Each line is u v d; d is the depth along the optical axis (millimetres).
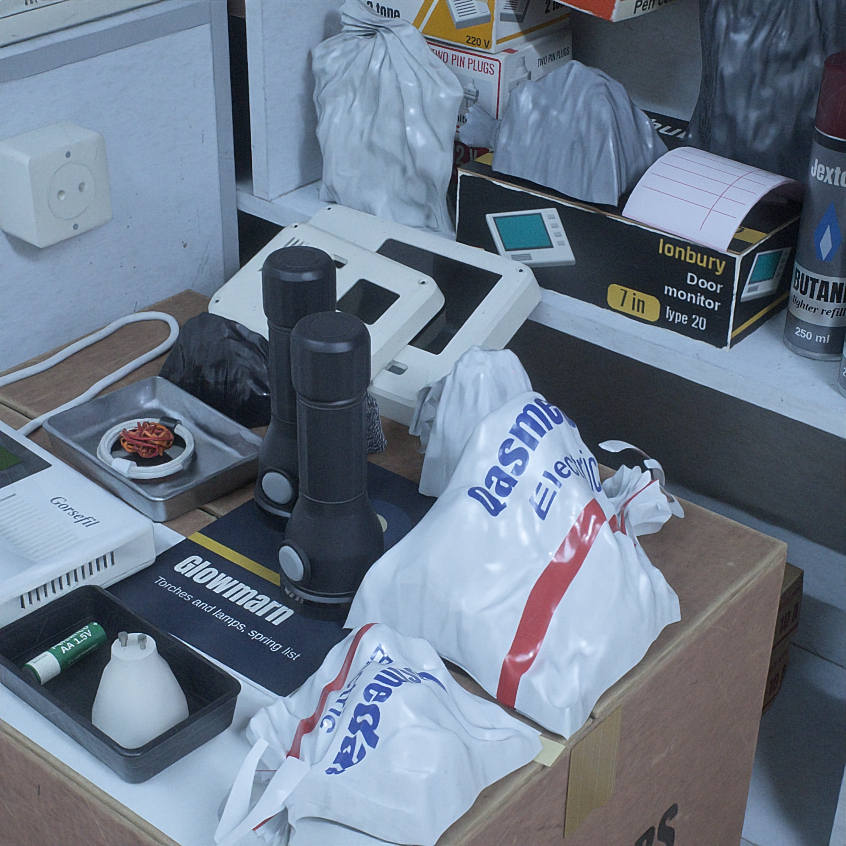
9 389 1132
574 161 1104
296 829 771
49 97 1127
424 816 750
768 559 969
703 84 1189
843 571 1364
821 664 1408
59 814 826
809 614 1407
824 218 1027
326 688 808
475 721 812
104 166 1134
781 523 1387
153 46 1186
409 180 1226
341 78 1228
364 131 1229
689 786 993
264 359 1082
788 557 1397
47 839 848
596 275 1126
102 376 1150
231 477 1012
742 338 1096
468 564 843
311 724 803
